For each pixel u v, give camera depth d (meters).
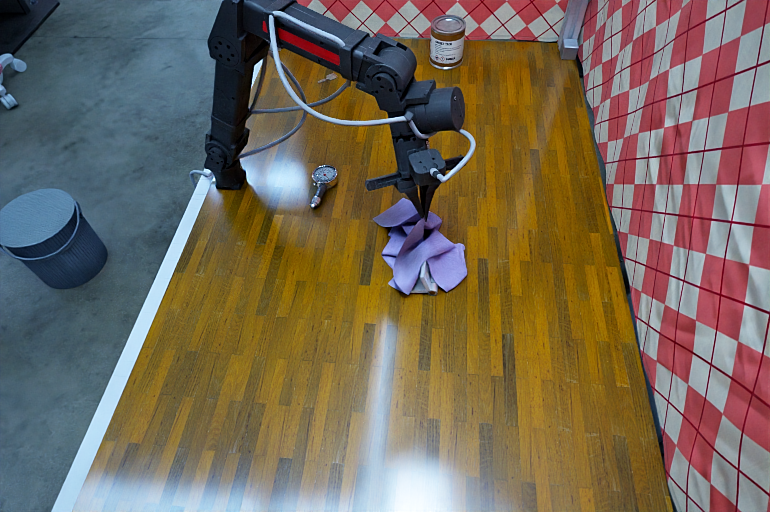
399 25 1.384
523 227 0.987
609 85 1.076
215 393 0.804
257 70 1.339
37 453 1.535
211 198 1.060
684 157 0.731
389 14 1.362
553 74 1.283
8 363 1.718
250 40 0.766
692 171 0.706
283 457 0.742
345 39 0.703
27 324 1.808
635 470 0.716
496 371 0.811
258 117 1.216
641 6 0.926
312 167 1.107
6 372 1.699
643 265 0.847
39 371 1.697
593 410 0.769
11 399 1.641
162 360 0.841
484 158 1.107
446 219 1.006
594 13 1.214
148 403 0.798
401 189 0.808
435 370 0.816
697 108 0.704
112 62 2.796
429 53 1.356
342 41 0.690
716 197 0.639
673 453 0.700
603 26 1.133
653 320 0.789
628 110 0.970
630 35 0.970
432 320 0.871
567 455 0.731
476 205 1.025
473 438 0.750
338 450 0.745
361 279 0.926
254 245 0.981
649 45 0.887
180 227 1.019
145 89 2.636
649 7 0.886
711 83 0.672
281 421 0.774
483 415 0.770
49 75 2.740
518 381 0.800
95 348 1.742
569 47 1.292
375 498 0.705
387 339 0.852
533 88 1.251
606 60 1.108
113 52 2.857
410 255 0.915
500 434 0.752
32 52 2.883
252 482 0.723
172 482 0.726
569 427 0.755
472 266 0.936
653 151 0.837
